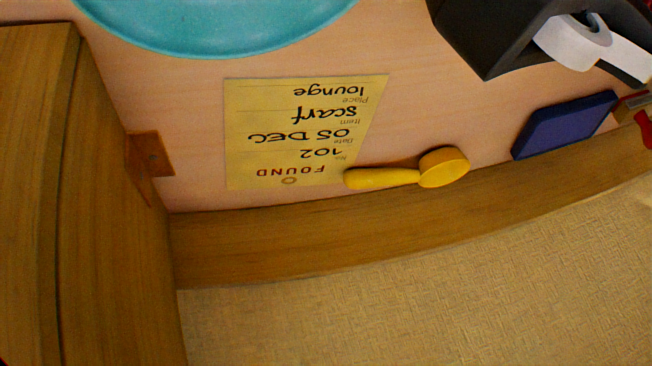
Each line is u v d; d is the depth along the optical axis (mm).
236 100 264
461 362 292
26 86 152
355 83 283
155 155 277
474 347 304
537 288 351
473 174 427
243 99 265
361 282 342
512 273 363
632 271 365
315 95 280
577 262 374
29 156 130
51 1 182
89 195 168
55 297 103
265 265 325
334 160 341
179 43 197
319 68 267
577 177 435
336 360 283
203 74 243
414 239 366
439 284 349
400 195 399
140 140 263
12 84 150
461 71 310
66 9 188
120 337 144
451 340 308
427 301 335
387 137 340
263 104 273
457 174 384
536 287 352
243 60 245
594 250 385
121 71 224
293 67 260
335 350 290
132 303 179
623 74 276
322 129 308
